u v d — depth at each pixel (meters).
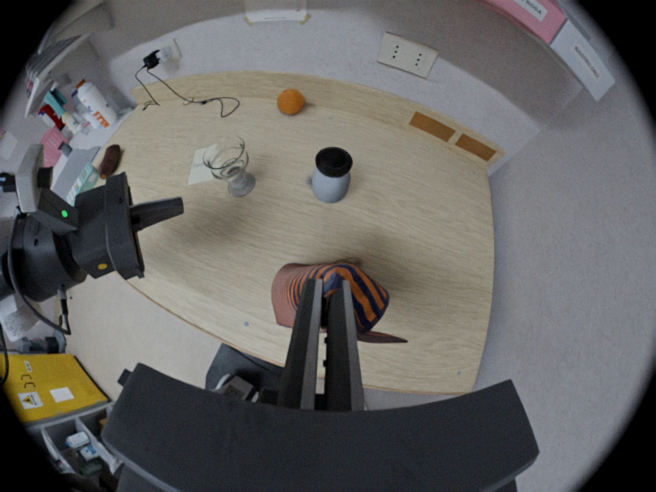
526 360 0.211
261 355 0.292
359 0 0.180
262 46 0.314
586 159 0.131
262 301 0.317
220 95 0.465
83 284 1.023
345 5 0.196
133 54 0.254
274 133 0.422
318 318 0.065
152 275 0.312
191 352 1.028
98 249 0.096
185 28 0.230
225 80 0.407
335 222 0.365
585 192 0.145
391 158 0.419
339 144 0.421
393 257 0.352
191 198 0.363
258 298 0.318
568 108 0.142
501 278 0.362
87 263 0.090
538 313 0.226
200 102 0.426
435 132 0.418
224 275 0.325
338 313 0.068
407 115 0.406
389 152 0.424
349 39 0.273
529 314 0.248
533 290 0.256
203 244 0.338
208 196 0.366
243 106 0.453
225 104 0.456
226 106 0.453
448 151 0.448
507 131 0.316
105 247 0.102
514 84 0.204
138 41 0.214
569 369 0.112
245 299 0.316
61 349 0.684
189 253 0.331
